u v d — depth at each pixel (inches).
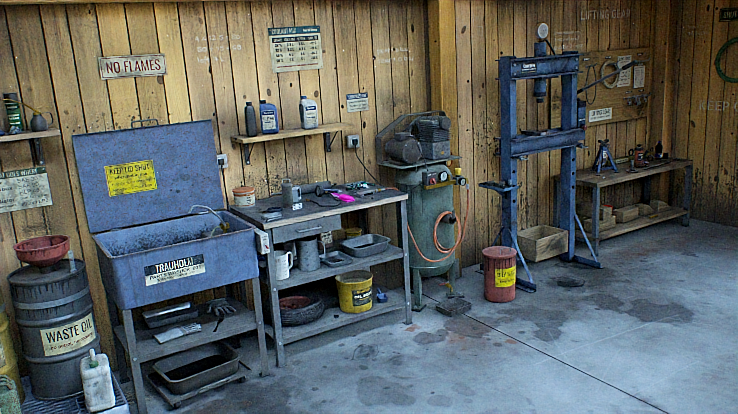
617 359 141.75
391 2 173.04
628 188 242.15
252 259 136.78
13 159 131.79
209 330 138.00
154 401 136.23
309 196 161.32
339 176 173.92
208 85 150.57
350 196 154.28
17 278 125.17
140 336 137.14
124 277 123.10
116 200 140.30
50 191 136.57
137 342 134.32
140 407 129.72
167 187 145.82
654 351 144.25
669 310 164.58
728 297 170.18
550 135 185.07
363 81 172.73
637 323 158.44
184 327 138.83
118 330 140.87
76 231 140.73
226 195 154.27
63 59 133.44
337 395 134.15
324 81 166.52
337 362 148.18
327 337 161.26
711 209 234.75
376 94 175.53
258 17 154.06
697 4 225.52
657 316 161.60
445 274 194.79
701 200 237.51
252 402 133.49
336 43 166.35
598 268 196.25
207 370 134.92
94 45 136.14
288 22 158.41
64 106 135.08
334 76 167.81
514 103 178.31
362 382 138.71
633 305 168.88
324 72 166.07
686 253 204.92
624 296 174.91
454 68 181.31
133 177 141.72
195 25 146.58
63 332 125.04
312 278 148.28
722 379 131.22
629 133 236.74
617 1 220.76
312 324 153.93
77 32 134.00
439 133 171.84
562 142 190.79
